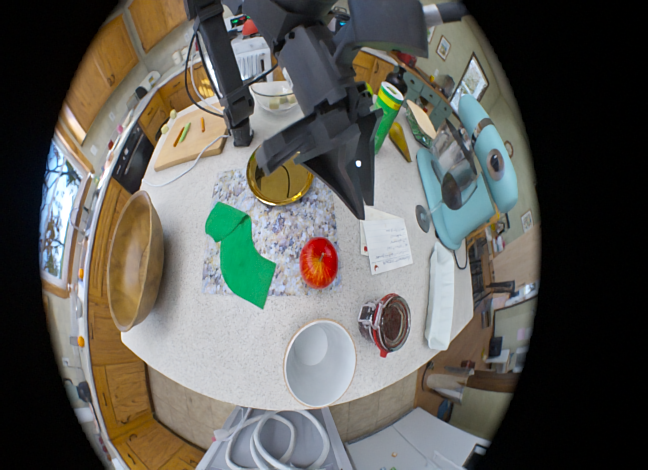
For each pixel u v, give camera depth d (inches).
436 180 13.04
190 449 23.25
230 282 11.49
